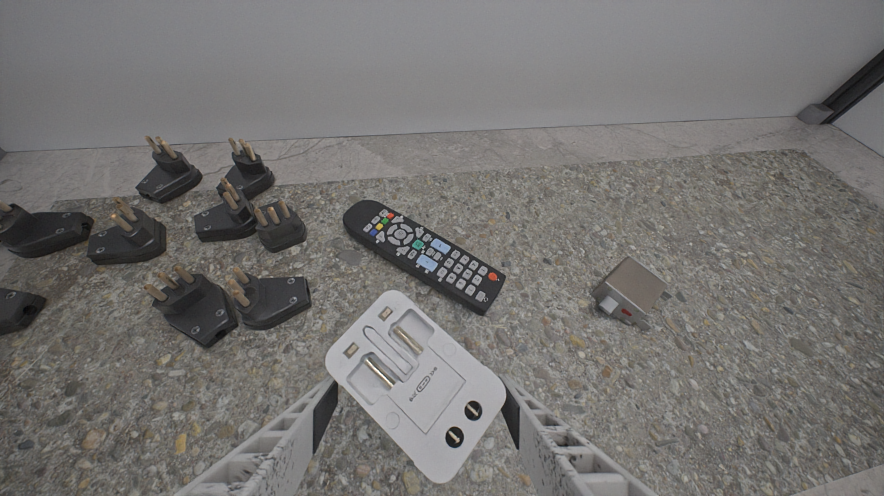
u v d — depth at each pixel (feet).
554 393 0.867
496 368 0.893
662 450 0.808
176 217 1.105
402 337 0.479
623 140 1.640
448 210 1.236
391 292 0.502
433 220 1.199
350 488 0.709
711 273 1.164
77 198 1.120
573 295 1.057
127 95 1.144
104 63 1.053
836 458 0.832
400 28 1.142
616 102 1.605
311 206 1.188
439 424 0.426
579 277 1.102
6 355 0.806
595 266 1.137
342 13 1.071
